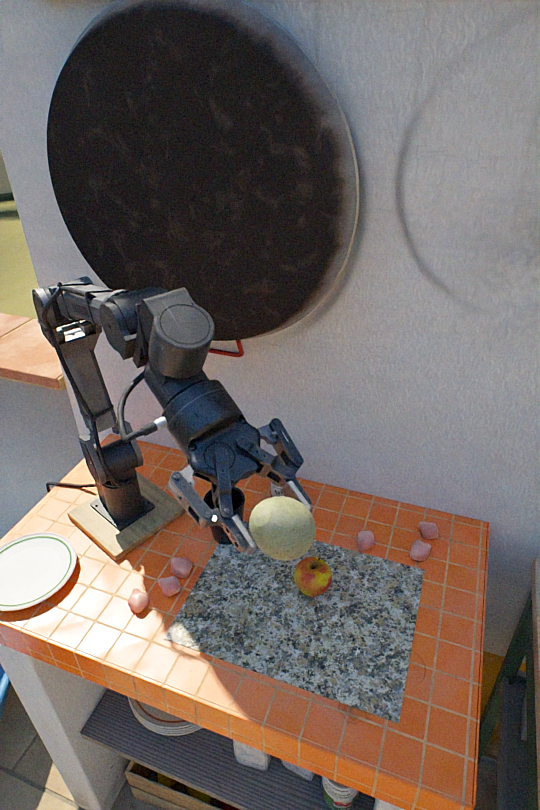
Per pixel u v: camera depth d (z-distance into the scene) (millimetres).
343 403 959
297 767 1044
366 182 747
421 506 1020
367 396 933
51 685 1017
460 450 923
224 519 511
